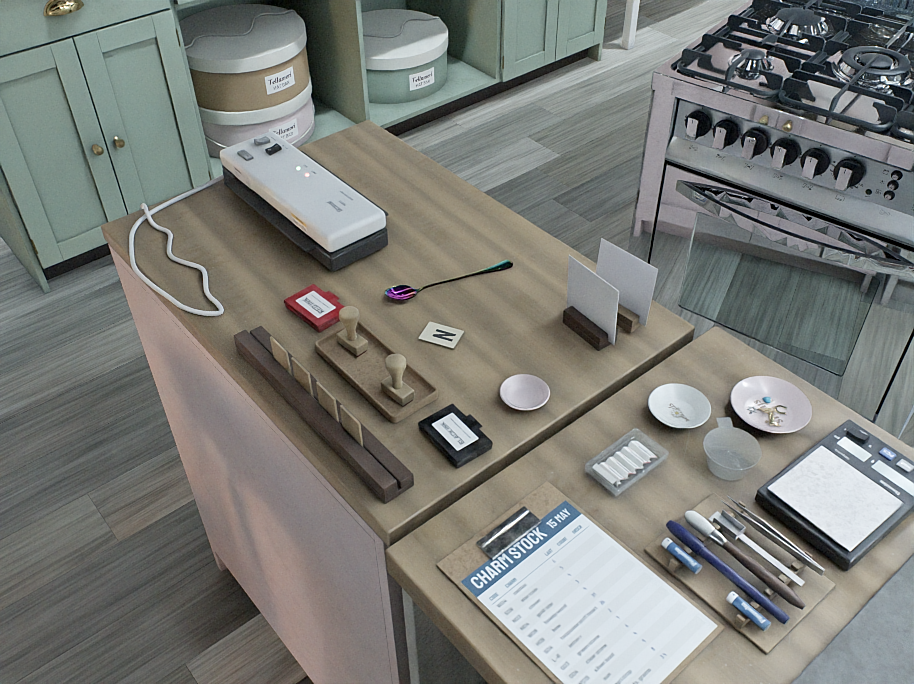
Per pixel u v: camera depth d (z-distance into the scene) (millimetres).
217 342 1148
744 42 1922
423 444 1016
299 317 1179
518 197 3006
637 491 963
